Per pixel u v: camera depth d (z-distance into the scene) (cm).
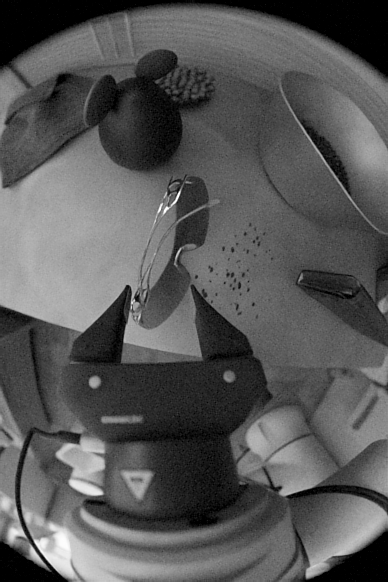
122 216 16.9
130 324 19.7
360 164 13.0
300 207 16.4
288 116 7.4
